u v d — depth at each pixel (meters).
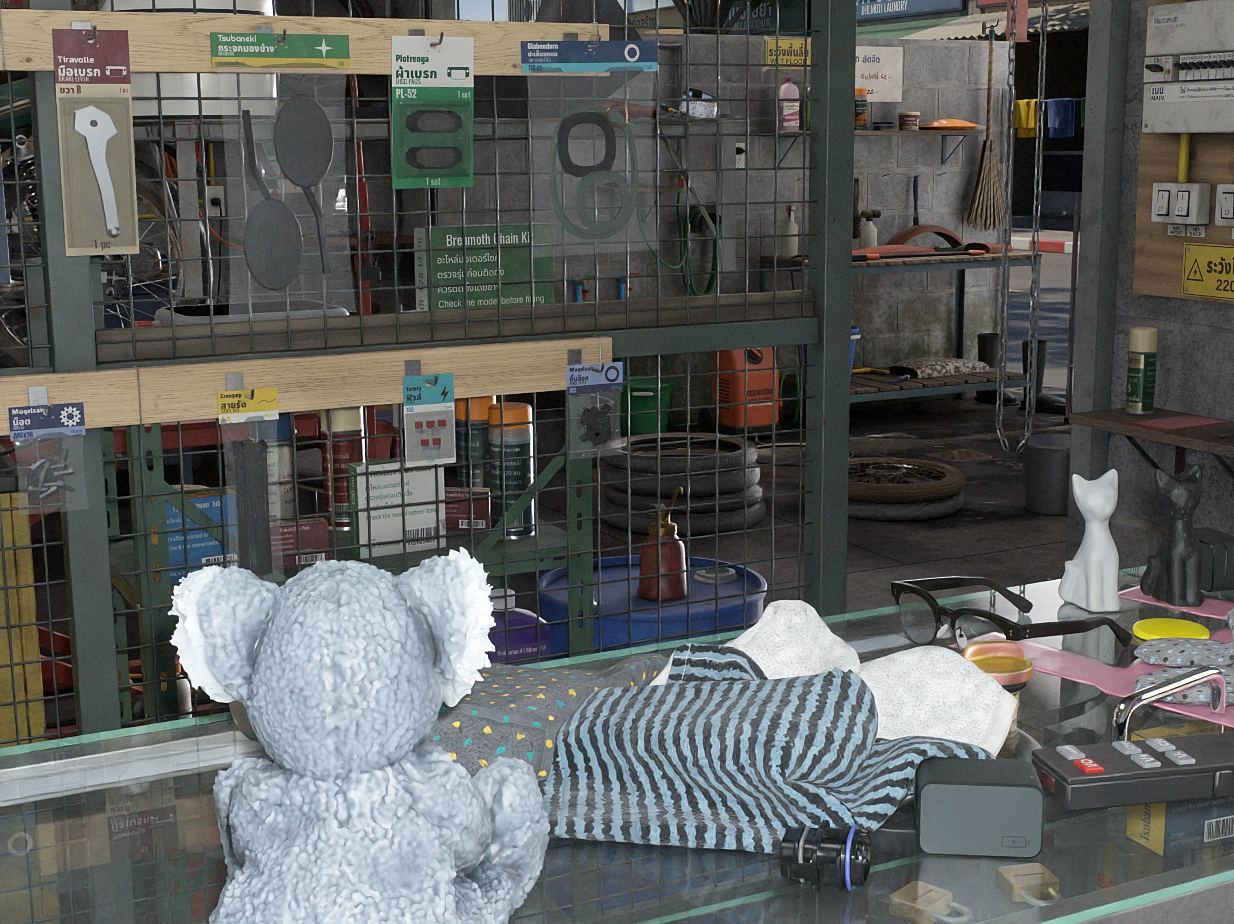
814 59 2.508
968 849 0.897
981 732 1.056
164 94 2.151
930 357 8.200
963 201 8.491
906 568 5.254
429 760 0.769
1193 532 1.364
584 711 1.011
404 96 2.118
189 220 2.121
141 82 2.154
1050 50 23.919
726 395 7.485
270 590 0.773
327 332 2.231
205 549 2.299
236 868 0.842
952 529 5.770
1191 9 3.047
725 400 7.497
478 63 2.213
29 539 2.136
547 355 2.329
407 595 0.771
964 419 8.012
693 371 7.943
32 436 1.973
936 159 8.372
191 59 2.047
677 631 2.634
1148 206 3.266
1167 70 3.102
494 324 2.337
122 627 2.557
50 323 2.053
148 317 6.093
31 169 3.590
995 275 8.661
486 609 0.758
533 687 1.157
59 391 2.042
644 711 0.986
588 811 0.941
